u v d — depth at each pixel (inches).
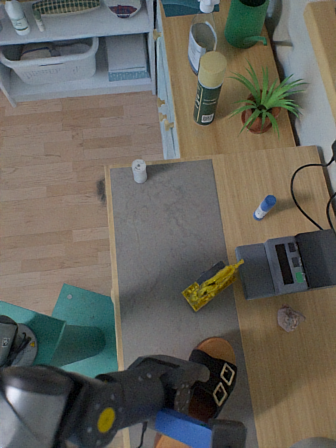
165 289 28.97
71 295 62.84
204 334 28.05
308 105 35.49
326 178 33.52
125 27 59.56
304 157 32.69
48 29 59.15
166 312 28.46
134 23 59.84
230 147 37.24
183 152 36.96
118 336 27.92
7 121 73.19
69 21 59.71
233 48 40.85
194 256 29.79
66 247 66.00
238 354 27.69
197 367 20.46
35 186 69.27
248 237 30.42
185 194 31.36
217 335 28.05
